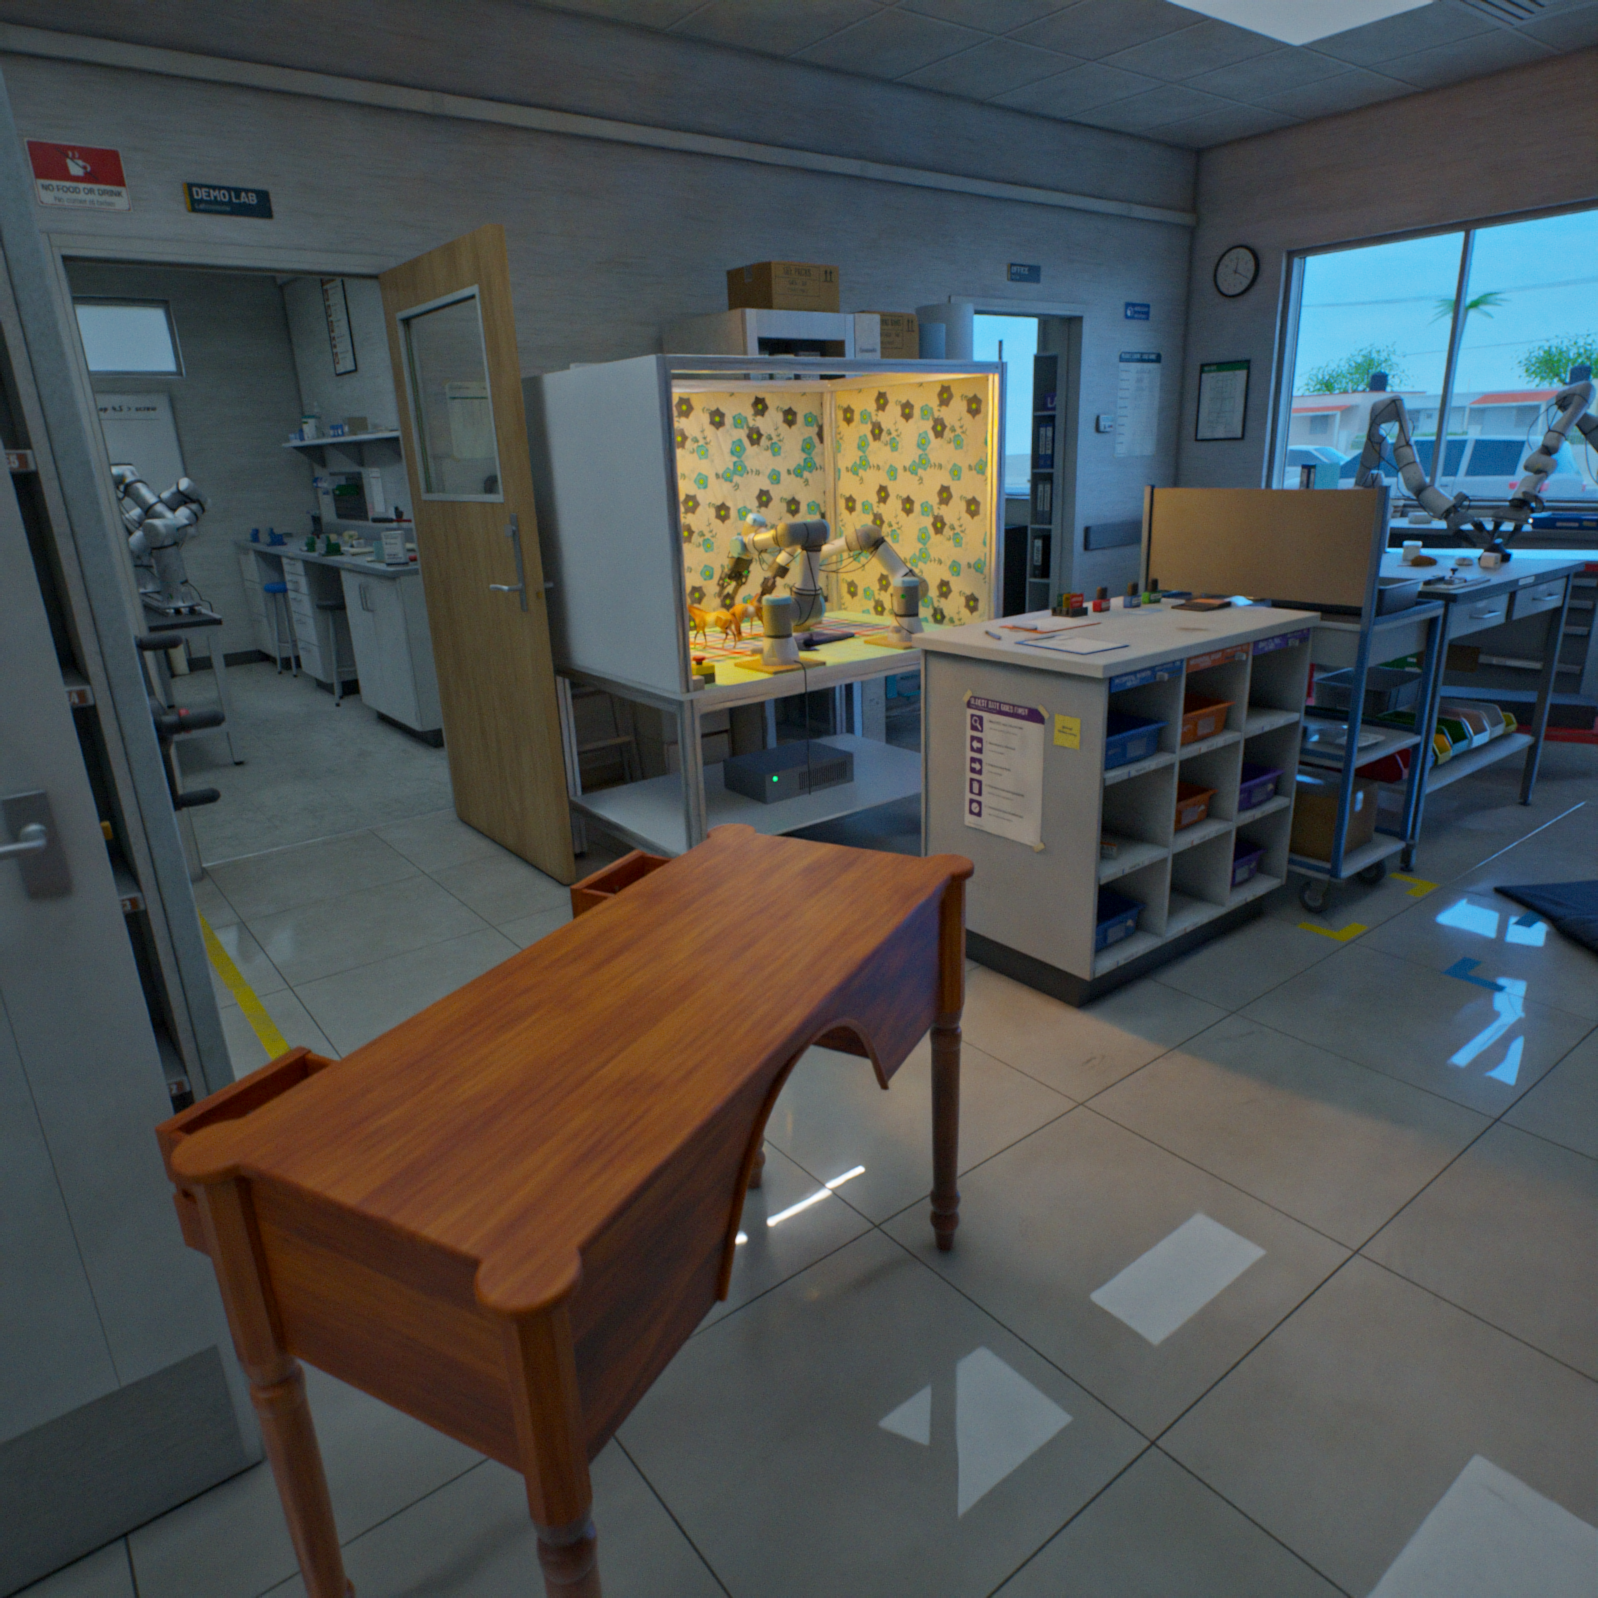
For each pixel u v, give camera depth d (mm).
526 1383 913
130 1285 1435
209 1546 1491
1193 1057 2561
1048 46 4609
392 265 3860
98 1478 1465
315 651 6840
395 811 4607
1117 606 3250
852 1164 2229
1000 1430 1617
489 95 3942
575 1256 925
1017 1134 2303
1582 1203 2035
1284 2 4203
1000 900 2897
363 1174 1042
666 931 1545
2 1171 1312
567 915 3494
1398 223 5659
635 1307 1064
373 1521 1517
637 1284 1063
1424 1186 2098
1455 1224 1995
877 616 4313
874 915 1570
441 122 3864
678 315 4595
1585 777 4429
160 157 3393
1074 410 6288
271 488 8069
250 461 7944
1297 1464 1546
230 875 3955
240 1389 1562
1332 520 2950
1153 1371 1708
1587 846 3719
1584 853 3661
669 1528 1490
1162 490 3336
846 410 4211
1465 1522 1455
